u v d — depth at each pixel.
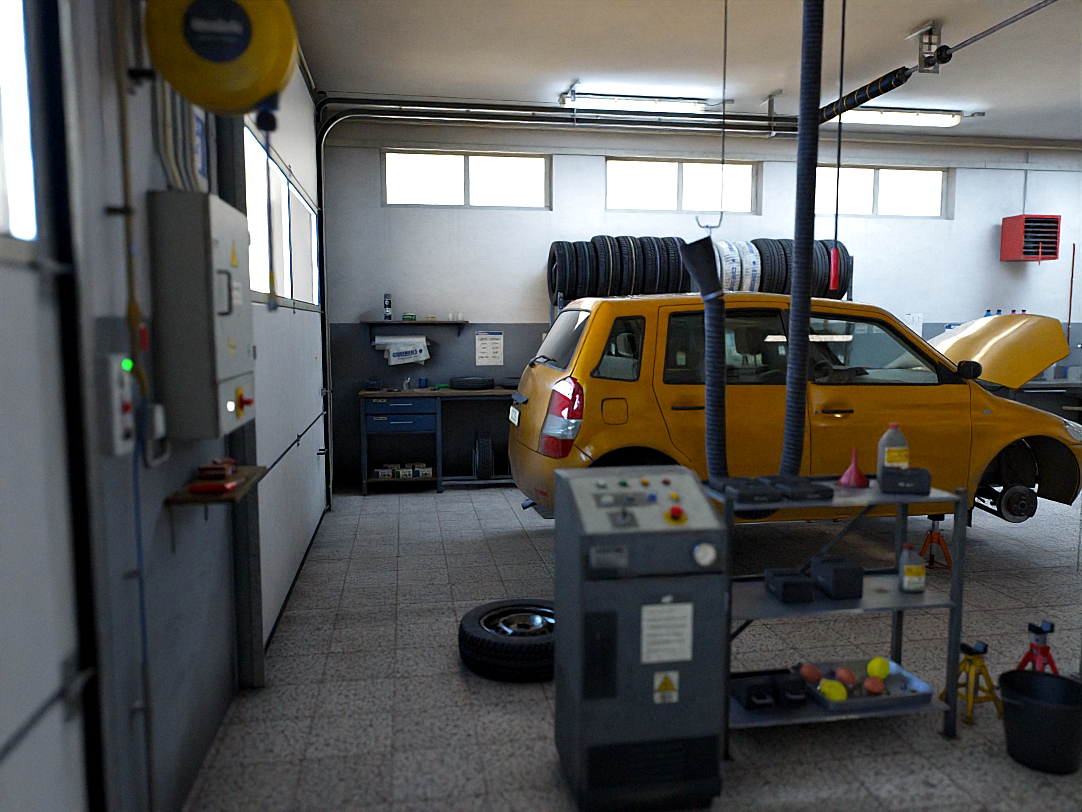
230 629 3.152
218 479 2.617
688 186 7.909
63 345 1.530
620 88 6.466
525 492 4.701
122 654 1.964
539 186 7.672
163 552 2.307
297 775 2.637
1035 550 5.254
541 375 4.616
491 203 7.615
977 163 8.183
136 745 2.052
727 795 2.521
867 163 7.991
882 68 5.971
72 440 1.549
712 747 2.387
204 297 2.265
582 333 4.424
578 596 2.313
